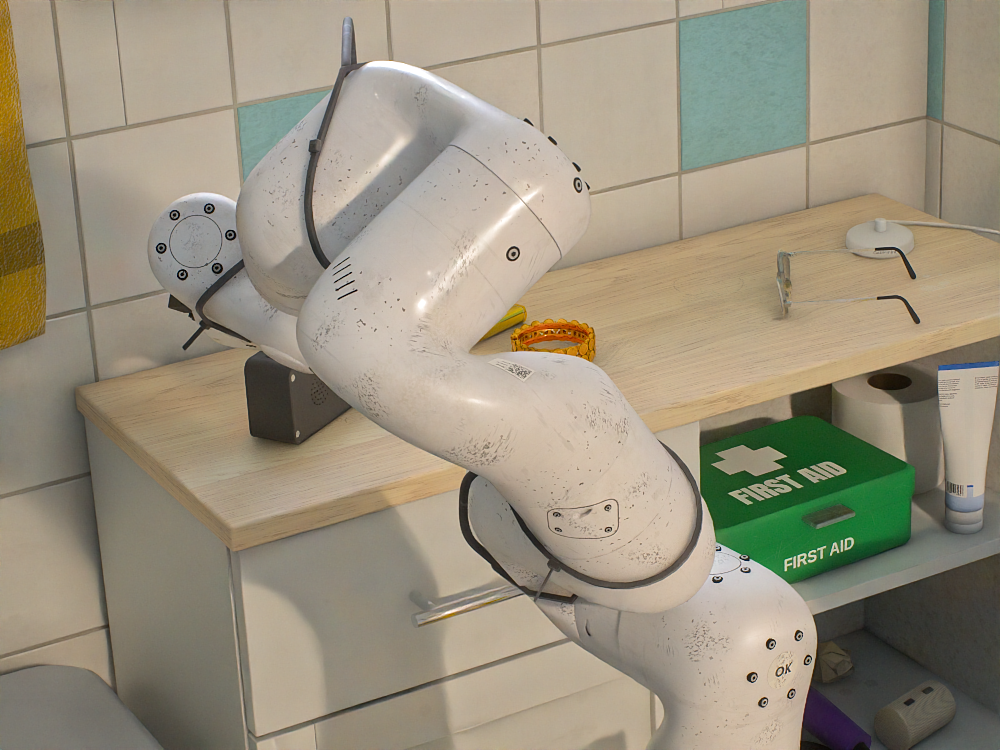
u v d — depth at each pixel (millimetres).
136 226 2082
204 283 1618
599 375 1297
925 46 2450
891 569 2230
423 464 1911
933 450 2364
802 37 2370
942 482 2392
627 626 1432
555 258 1297
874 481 2223
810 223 2386
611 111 2287
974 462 2261
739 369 2057
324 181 1344
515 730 2046
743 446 2302
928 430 2350
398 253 1261
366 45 2137
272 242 1348
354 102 1357
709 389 2021
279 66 2101
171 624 2023
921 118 2478
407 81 1345
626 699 2096
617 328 2155
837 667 2503
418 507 1915
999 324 2151
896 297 2120
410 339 1251
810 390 2482
